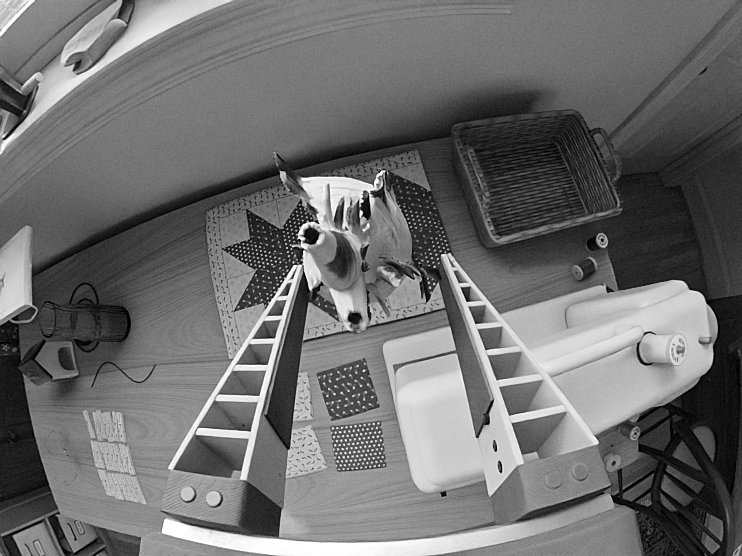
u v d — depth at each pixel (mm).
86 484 534
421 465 246
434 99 516
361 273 89
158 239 601
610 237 1289
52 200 434
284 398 101
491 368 90
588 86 494
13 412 780
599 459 60
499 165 570
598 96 528
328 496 513
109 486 526
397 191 570
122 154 422
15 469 795
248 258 571
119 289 593
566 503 57
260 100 427
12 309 316
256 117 463
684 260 1242
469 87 491
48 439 556
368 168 580
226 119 444
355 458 520
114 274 599
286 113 475
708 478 469
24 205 396
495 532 60
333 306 550
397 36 358
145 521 517
